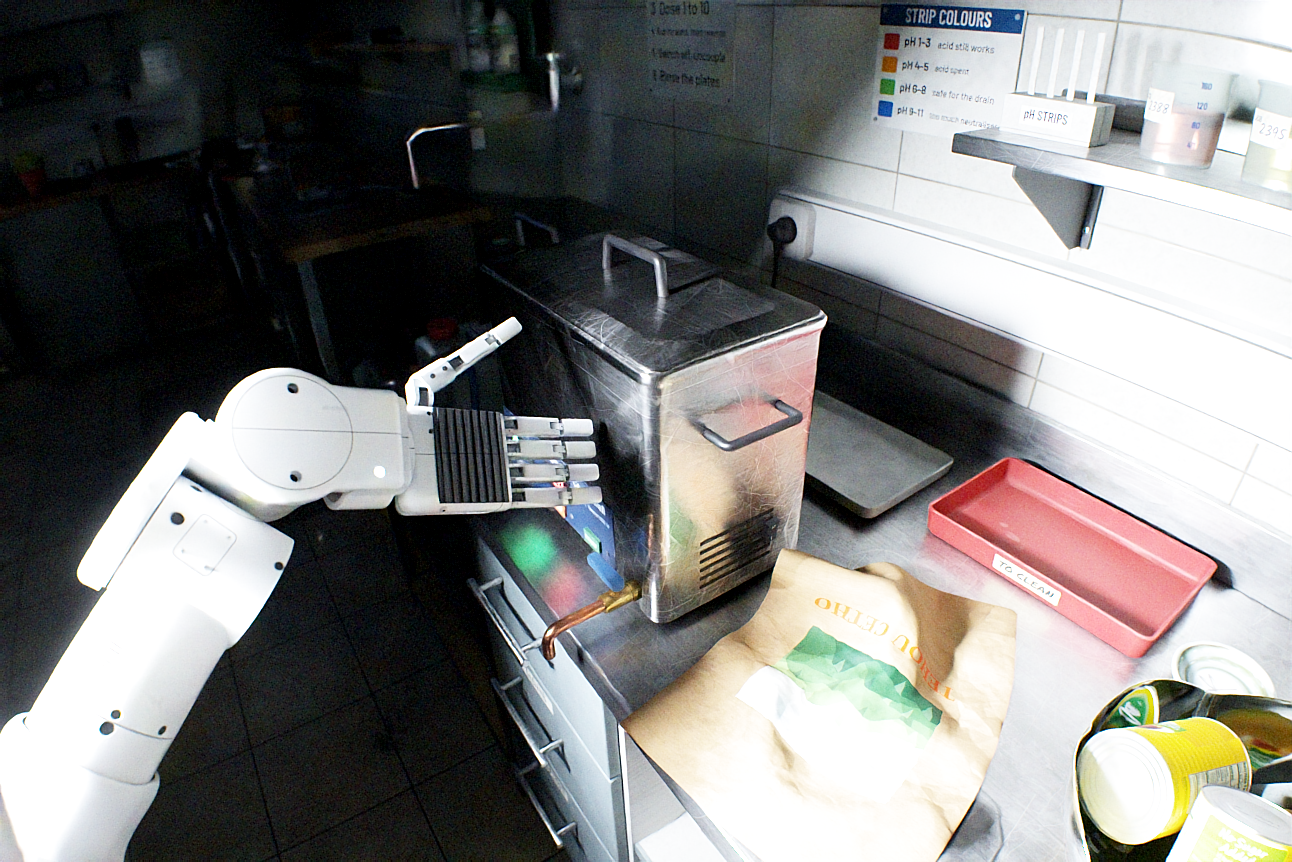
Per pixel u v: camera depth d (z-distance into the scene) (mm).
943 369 960
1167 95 496
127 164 3438
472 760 1555
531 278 710
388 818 1442
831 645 657
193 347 3575
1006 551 763
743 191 1179
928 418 989
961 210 856
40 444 2819
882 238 933
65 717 338
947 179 858
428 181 2467
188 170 3184
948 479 884
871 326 1043
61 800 323
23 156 2884
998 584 727
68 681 347
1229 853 356
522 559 796
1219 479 691
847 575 651
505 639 856
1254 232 592
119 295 3261
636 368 547
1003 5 719
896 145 903
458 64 1929
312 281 1960
